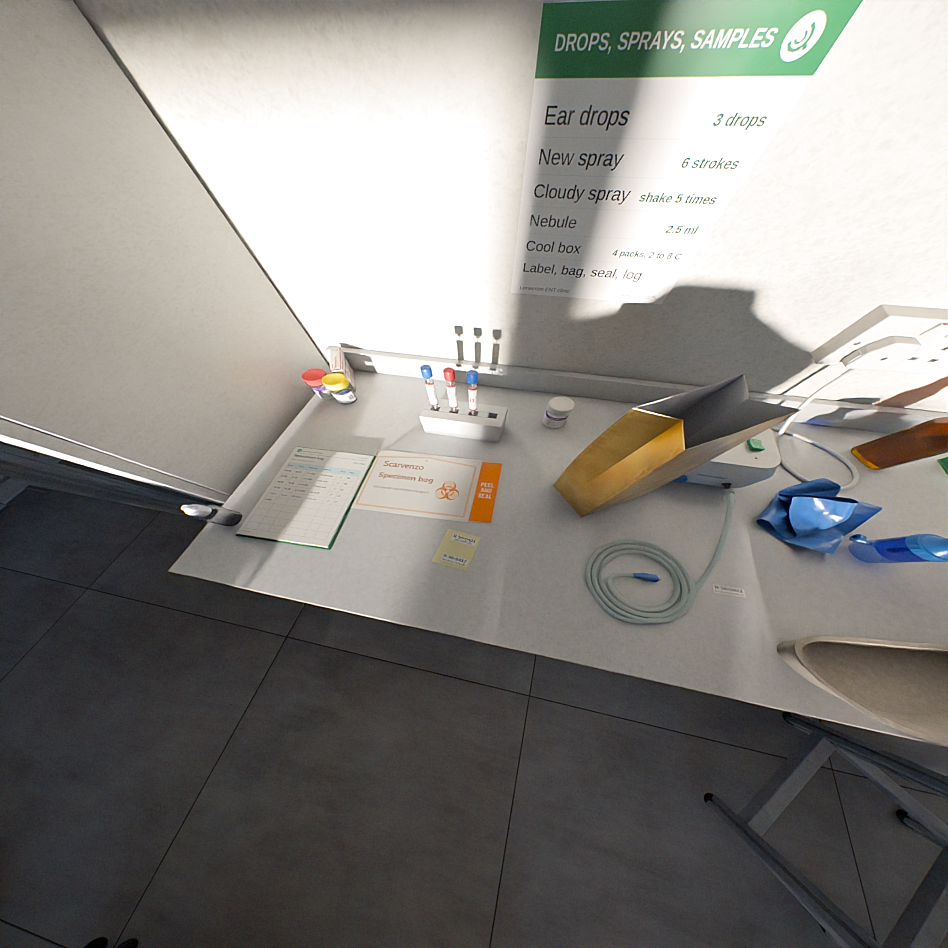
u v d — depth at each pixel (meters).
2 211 0.248
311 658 1.088
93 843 0.853
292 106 0.292
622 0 0.208
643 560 0.423
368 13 0.234
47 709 1.022
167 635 1.138
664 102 0.246
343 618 1.157
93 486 0.877
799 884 0.624
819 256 0.326
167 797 0.900
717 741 0.943
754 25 0.208
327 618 1.159
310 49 0.257
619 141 0.272
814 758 0.823
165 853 0.840
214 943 0.756
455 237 0.377
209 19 0.252
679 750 0.933
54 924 0.777
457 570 0.421
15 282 0.263
